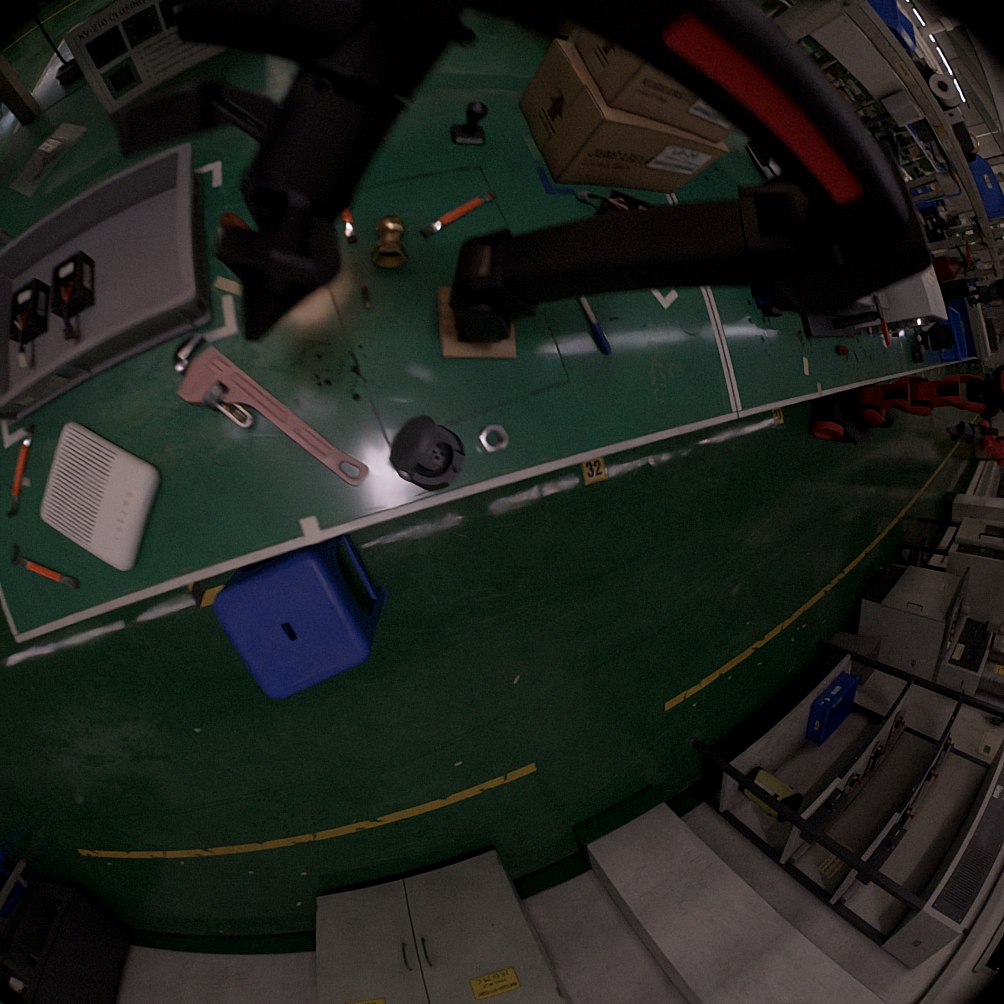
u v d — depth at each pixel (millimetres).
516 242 280
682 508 1539
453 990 749
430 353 434
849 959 440
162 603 1034
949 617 1339
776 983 474
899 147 3180
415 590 1270
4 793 715
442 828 1403
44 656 874
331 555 837
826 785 1378
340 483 423
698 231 194
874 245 113
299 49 73
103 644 966
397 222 374
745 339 570
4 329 235
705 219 190
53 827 829
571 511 1394
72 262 248
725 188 538
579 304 478
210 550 387
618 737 1592
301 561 735
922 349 824
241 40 59
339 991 724
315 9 55
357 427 421
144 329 302
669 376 528
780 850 1179
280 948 1133
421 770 1345
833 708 1696
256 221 170
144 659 1021
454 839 1427
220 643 1103
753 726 1928
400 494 443
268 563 778
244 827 1161
